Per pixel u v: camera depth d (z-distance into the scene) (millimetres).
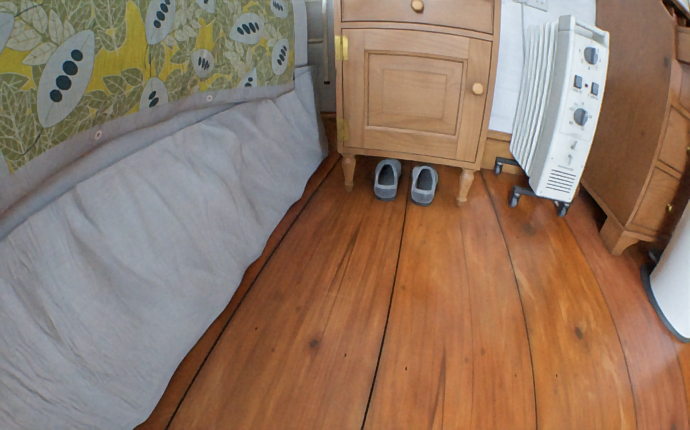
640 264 497
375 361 399
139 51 176
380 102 633
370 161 1025
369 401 359
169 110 278
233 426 300
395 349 415
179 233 335
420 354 404
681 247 285
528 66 649
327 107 1047
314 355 409
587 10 463
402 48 533
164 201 314
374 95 629
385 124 668
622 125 482
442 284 526
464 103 570
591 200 813
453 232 664
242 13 312
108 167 228
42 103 92
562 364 339
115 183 244
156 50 199
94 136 179
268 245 634
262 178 572
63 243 168
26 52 53
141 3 147
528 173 726
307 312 481
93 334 201
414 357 401
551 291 481
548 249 593
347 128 692
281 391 355
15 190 90
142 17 158
